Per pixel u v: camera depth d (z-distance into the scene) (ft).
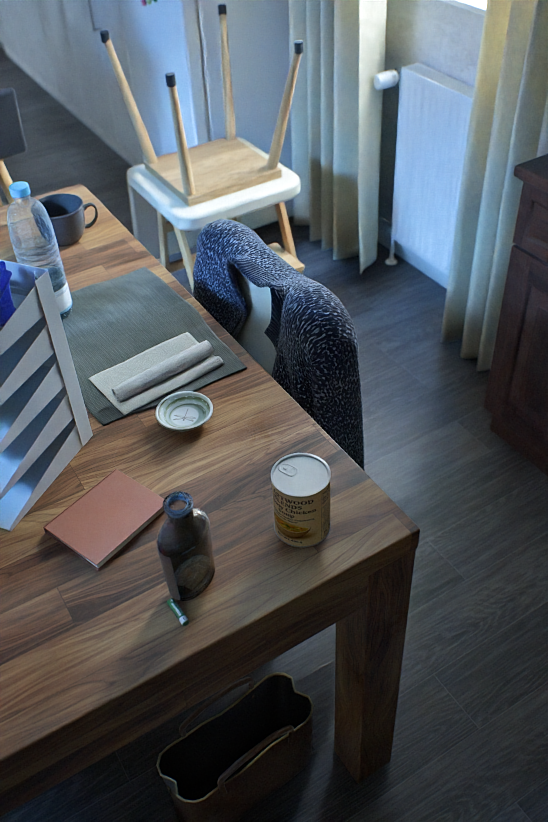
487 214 7.364
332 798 5.285
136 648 3.367
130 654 3.347
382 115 9.486
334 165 9.243
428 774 5.374
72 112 14.189
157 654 3.342
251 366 4.735
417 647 6.082
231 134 8.718
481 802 5.226
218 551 3.728
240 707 5.176
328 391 4.837
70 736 3.193
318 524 3.647
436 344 8.837
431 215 8.915
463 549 6.746
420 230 9.174
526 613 6.261
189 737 4.972
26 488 4.076
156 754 5.556
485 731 5.576
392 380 8.415
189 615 3.476
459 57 8.053
